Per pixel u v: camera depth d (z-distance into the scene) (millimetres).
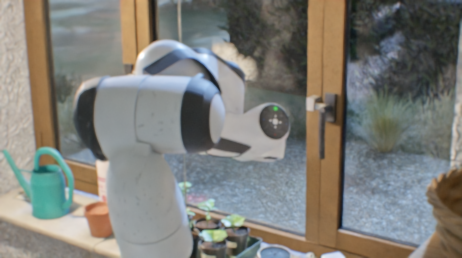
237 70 1471
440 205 945
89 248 2082
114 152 1069
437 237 1154
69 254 2181
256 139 1446
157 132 1049
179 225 1098
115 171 1045
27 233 2268
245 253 1957
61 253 2200
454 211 1061
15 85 2386
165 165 1062
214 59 1330
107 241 2095
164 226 1073
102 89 1072
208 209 2028
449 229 941
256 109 1450
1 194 2417
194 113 1036
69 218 2241
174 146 1063
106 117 1058
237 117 1440
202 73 1178
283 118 1455
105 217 2081
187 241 1134
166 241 1090
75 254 2165
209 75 1208
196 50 1301
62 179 2234
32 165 2510
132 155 1054
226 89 1454
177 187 1088
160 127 1045
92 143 1070
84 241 2094
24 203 2349
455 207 1066
